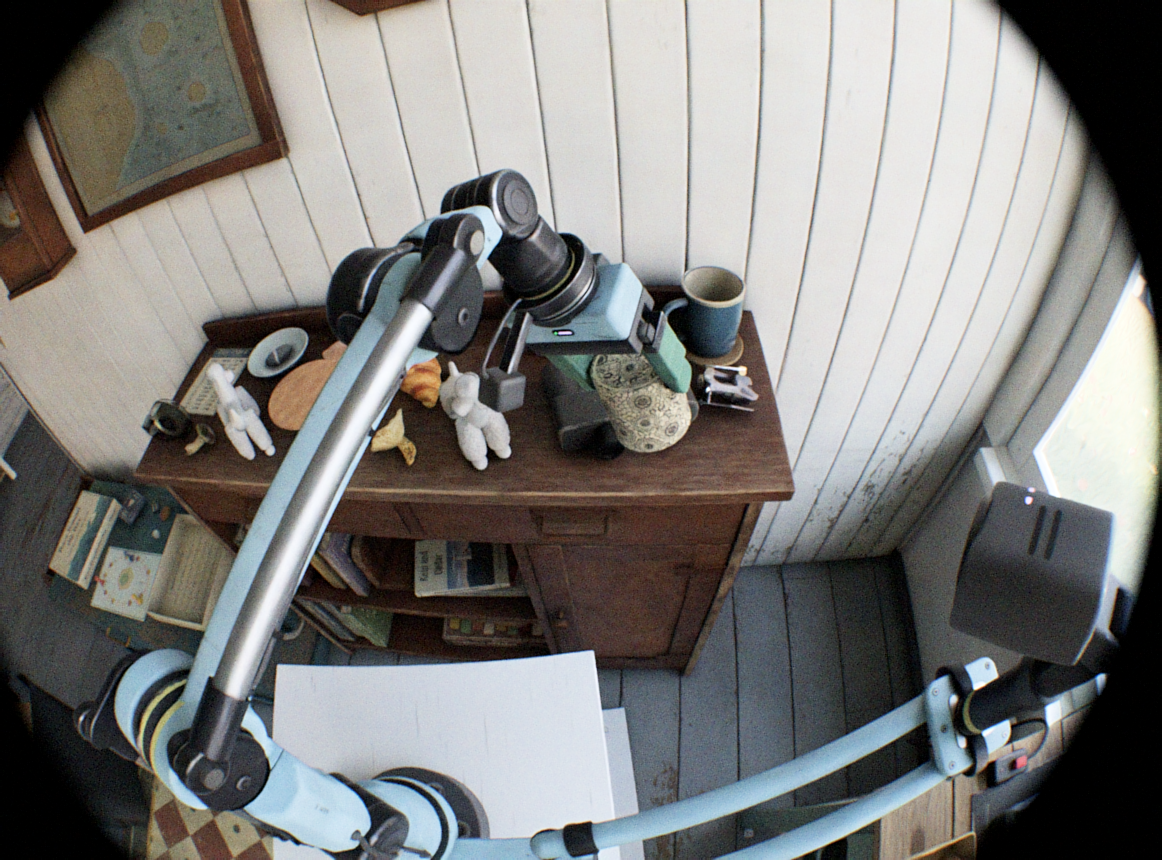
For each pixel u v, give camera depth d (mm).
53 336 921
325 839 273
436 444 675
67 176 585
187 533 1116
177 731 163
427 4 484
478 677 641
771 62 506
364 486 644
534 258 349
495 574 992
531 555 782
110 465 1367
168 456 715
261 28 484
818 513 1214
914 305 740
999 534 151
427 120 607
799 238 690
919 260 676
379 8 466
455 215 229
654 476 612
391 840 338
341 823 284
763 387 679
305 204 703
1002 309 705
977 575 149
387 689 636
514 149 636
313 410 233
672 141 609
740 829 973
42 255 641
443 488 631
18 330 903
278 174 660
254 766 185
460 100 585
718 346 692
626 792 1071
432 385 711
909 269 692
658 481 607
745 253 723
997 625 141
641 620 977
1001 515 157
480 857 421
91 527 1103
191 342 926
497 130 616
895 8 405
